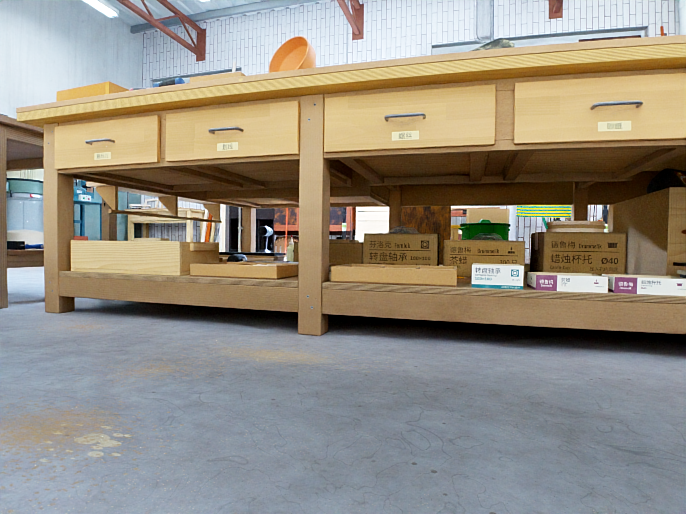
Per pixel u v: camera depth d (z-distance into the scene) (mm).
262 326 1320
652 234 1635
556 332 1277
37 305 1652
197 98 1213
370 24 5587
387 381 799
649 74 942
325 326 1230
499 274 1079
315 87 1122
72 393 696
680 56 871
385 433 574
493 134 1031
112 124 1359
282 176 1665
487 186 2406
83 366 852
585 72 978
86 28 5611
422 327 1341
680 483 441
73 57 5445
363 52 5629
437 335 1221
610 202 2228
